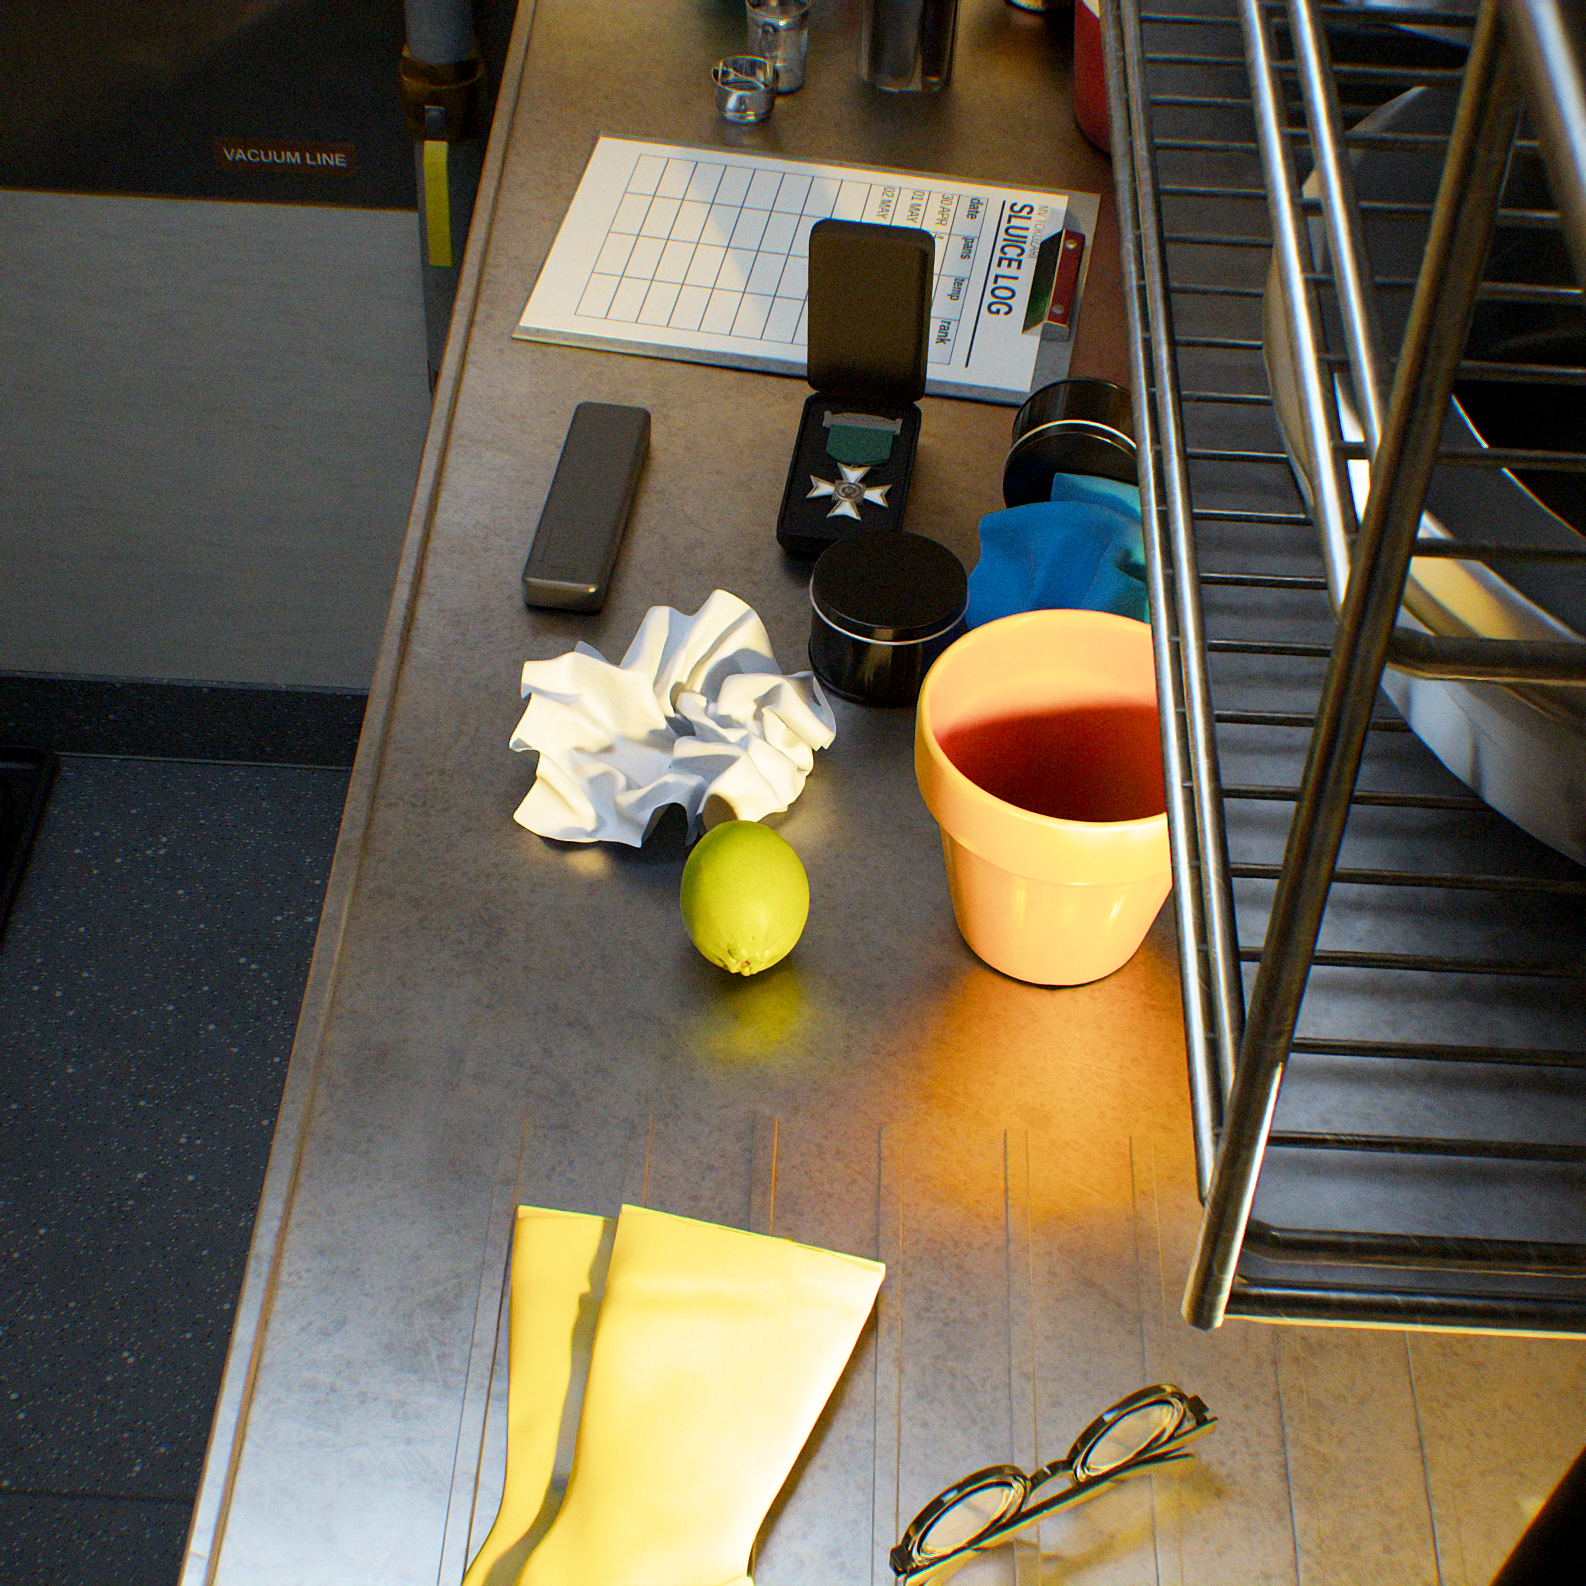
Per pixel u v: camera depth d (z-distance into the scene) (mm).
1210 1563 1067
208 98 2158
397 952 1275
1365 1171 670
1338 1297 620
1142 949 1293
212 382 2351
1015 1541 1068
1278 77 623
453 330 1609
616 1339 1107
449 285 2180
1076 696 1284
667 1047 1240
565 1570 1036
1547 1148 626
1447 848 749
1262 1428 1111
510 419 1564
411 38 2041
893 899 1310
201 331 2315
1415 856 747
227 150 2189
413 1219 1168
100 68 2143
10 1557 2049
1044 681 1280
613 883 1311
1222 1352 1136
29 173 2211
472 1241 1161
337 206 2226
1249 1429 1110
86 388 2361
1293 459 682
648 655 1366
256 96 2155
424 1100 1214
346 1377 1112
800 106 1814
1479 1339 1145
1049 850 1176
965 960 1284
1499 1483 1097
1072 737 1296
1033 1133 1213
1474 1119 683
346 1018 1246
